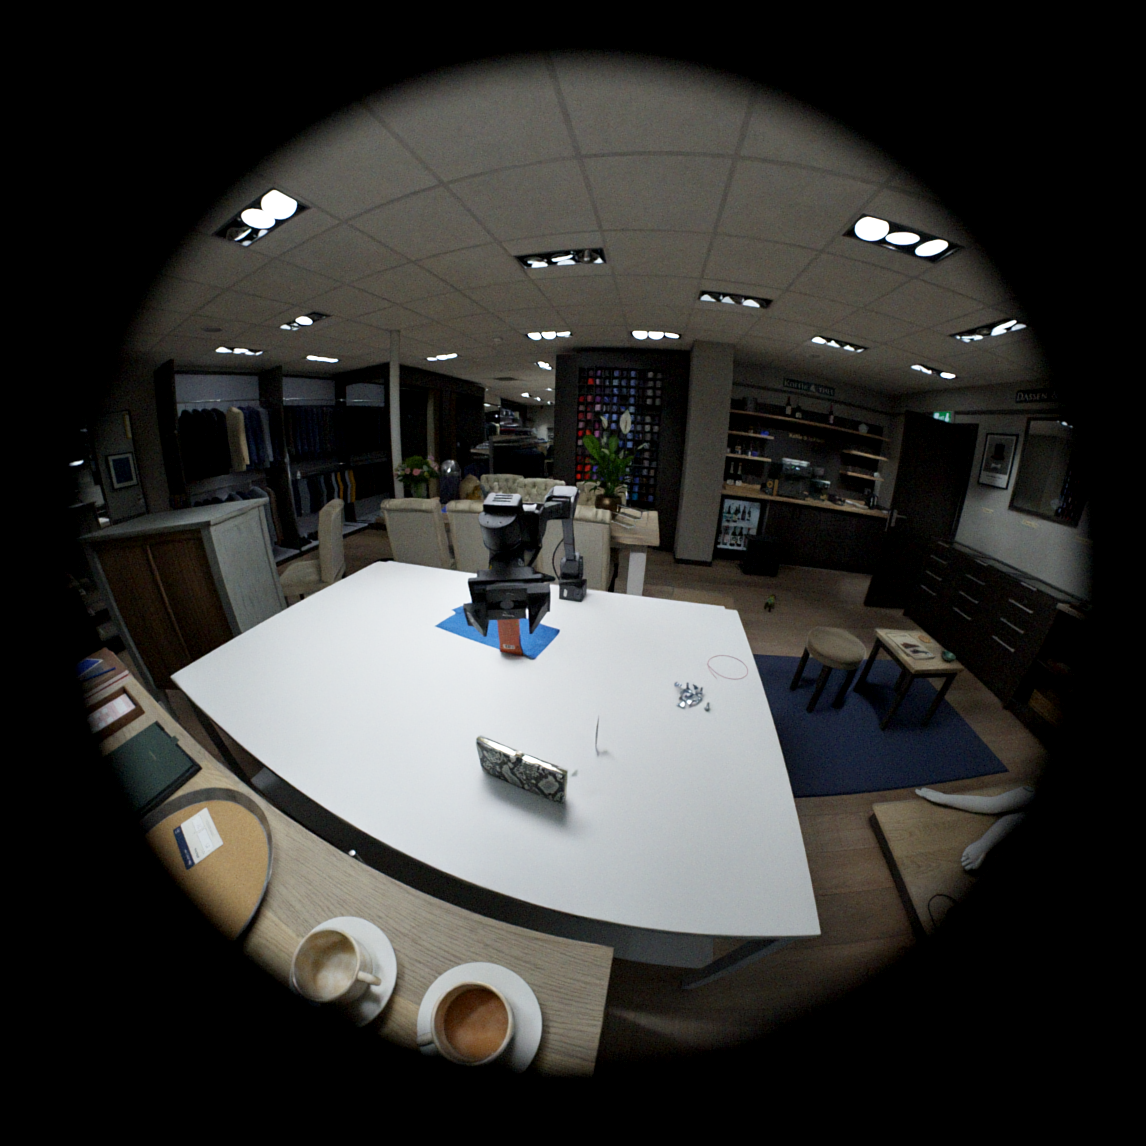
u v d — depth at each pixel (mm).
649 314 2665
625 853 478
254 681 752
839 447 4006
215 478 2847
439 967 255
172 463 2105
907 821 902
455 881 775
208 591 1100
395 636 1076
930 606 2470
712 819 532
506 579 472
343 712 727
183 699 1365
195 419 2165
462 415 7386
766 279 1650
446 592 1413
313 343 2761
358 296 1930
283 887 292
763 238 1217
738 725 765
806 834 1056
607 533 2188
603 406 4234
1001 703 1467
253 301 1510
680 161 805
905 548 2805
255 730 599
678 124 626
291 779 513
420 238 1340
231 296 1338
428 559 2582
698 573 3886
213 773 420
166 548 969
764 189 861
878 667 2097
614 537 2402
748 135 612
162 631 1057
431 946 279
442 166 822
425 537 2490
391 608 1252
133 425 1793
